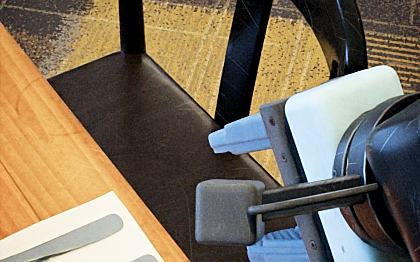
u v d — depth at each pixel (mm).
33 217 693
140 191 1079
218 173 1099
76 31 2025
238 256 1015
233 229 356
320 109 404
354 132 398
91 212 691
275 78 1918
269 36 2013
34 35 2015
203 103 1865
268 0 1031
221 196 357
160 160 1114
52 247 660
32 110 774
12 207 700
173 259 666
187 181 1090
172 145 1131
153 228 686
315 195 356
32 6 2087
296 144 425
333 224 420
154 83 1213
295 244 477
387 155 359
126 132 1147
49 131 757
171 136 1142
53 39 2006
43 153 739
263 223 372
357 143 384
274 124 437
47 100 783
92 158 736
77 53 1973
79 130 758
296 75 1924
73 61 1955
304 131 416
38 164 731
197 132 1149
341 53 847
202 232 359
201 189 359
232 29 1094
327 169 410
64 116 769
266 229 1041
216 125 1163
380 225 376
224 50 1980
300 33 2021
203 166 1107
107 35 2015
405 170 356
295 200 351
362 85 414
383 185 367
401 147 354
